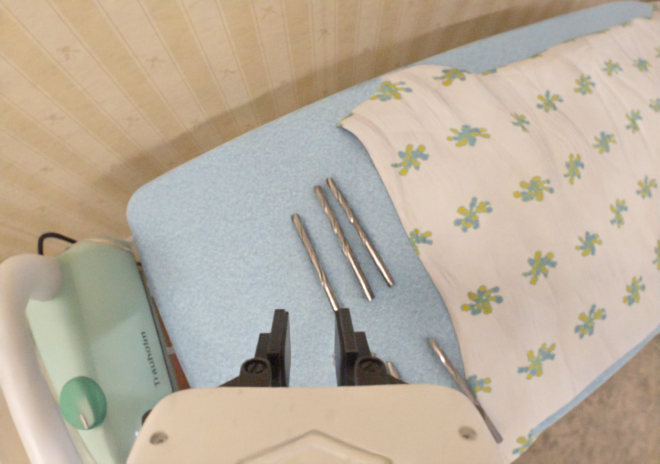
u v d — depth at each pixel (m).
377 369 0.136
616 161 0.315
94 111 0.348
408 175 0.316
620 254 0.293
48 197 0.427
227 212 0.314
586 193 0.308
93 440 0.219
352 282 0.298
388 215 0.309
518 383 0.272
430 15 0.455
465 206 0.308
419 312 0.290
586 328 0.279
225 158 0.326
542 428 0.263
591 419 1.014
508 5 0.495
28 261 0.217
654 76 0.342
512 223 0.303
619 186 0.309
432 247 0.301
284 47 0.405
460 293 0.291
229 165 0.325
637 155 0.316
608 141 0.321
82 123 0.353
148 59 0.326
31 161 0.354
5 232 0.433
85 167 0.419
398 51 0.510
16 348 0.175
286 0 0.338
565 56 0.331
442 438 0.082
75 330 0.238
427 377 0.278
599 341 0.275
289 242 0.307
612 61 0.344
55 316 0.240
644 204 0.304
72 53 0.270
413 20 0.453
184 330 0.292
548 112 0.329
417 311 0.290
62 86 0.295
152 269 0.305
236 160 0.325
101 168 0.439
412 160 0.319
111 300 0.261
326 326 0.290
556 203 0.298
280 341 0.148
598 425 1.006
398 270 0.299
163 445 0.080
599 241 0.297
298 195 0.316
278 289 0.298
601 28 0.360
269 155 0.325
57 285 0.242
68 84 0.297
